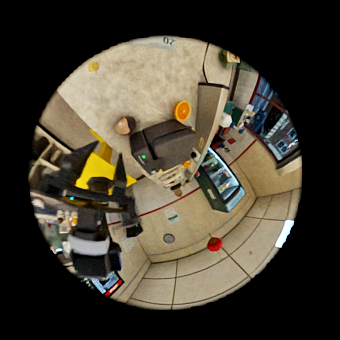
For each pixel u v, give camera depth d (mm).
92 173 242
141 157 166
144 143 155
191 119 236
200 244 1014
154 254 1071
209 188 1193
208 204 1433
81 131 396
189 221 1373
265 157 528
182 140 160
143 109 144
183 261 761
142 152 154
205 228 1189
